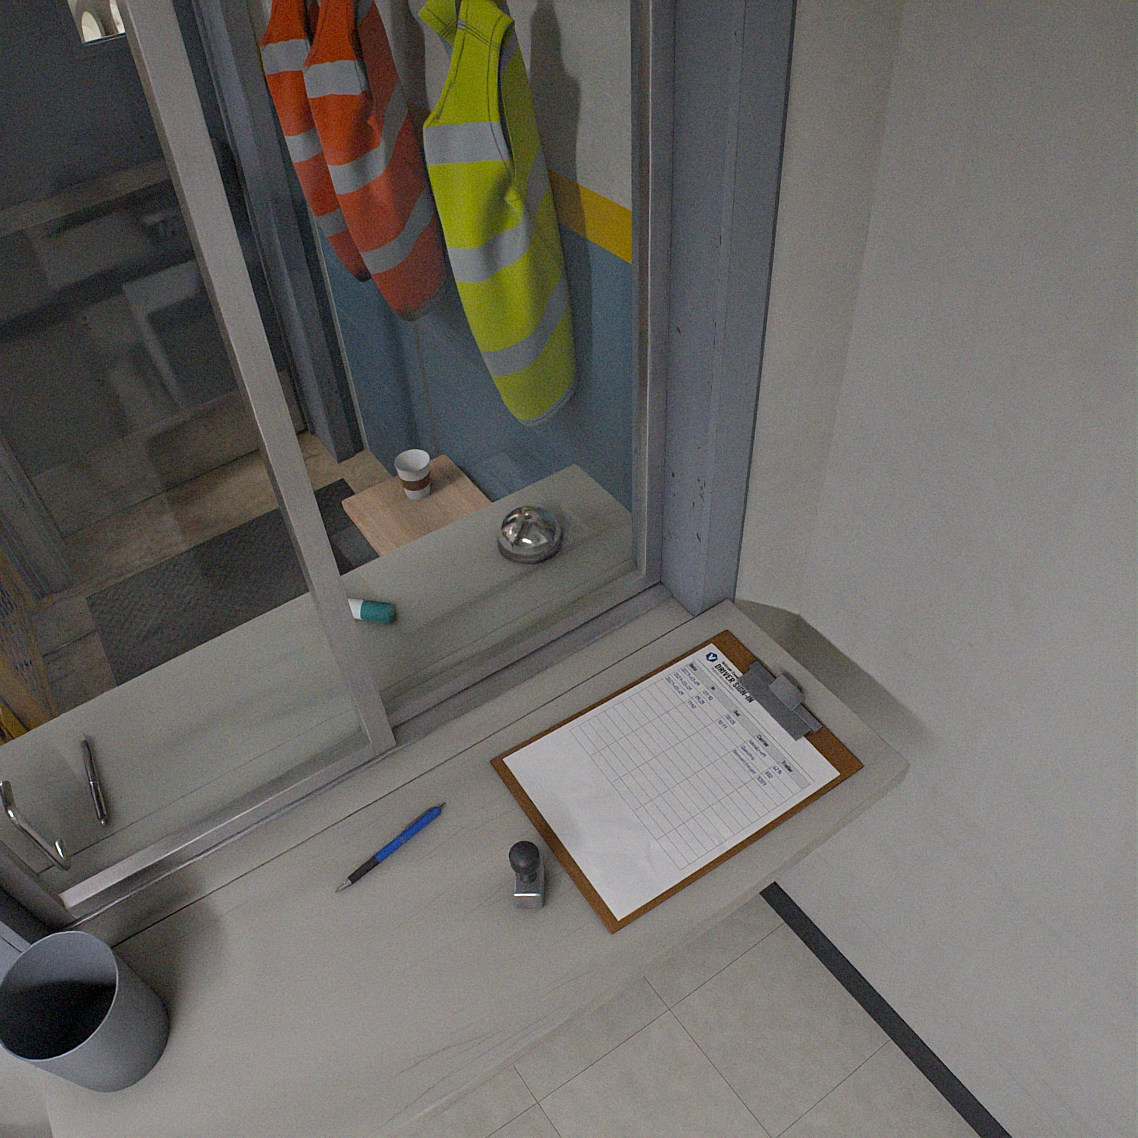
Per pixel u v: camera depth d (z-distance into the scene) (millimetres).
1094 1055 1107
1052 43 619
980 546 923
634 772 932
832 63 701
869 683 1201
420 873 868
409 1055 745
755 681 1001
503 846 886
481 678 1021
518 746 962
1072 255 688
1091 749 904
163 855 852
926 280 828
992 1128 1417
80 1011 769
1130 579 777
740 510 1003
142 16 441
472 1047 749
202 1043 754
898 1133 1484
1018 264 735
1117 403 714
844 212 823
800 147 740
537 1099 1564
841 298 900
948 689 1066
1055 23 610
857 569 1118
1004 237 734
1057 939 1078
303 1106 716
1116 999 1025
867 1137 1484
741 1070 1582
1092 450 755
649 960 799
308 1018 770
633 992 1699
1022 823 1048
